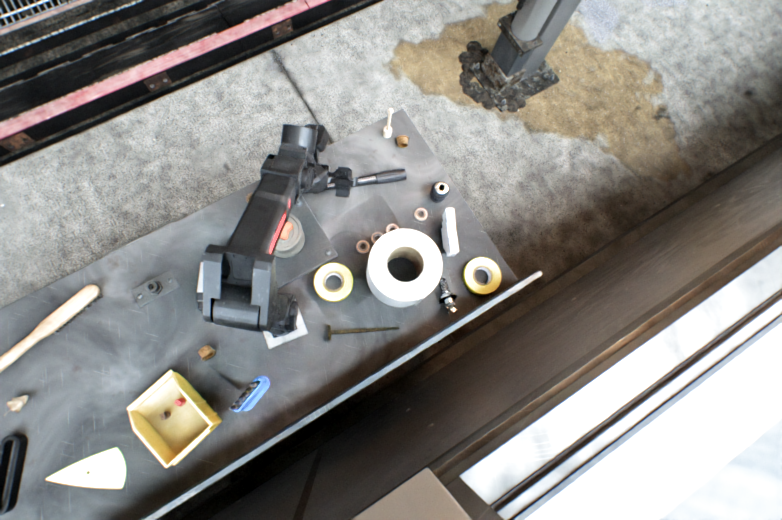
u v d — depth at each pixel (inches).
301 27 85.68
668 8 96.79
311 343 38.68
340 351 38.75
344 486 34.21
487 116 86.26
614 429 23.62
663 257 47.29
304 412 37.30
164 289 38.43
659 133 89.03
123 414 35.99
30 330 36.81
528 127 86.54
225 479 67.28
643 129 88.90
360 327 39.39
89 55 81.56
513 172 83.95
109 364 36.77
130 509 34.47
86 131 78.03
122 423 35.83
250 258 22.52
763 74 94.98
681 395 24.19
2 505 33.75
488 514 17.35
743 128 91.22
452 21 90.71
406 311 40.11
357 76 85.66
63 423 35.43
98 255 73.26
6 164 75.33
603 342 29.75
